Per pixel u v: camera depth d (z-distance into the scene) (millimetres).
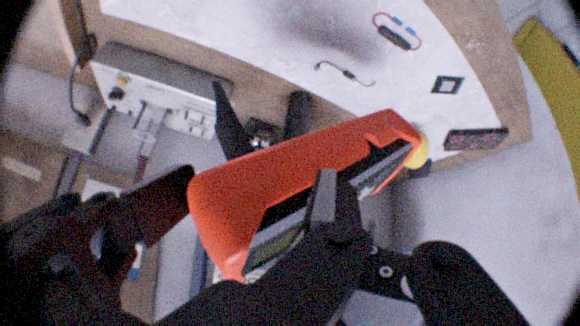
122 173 355
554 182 303
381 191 779
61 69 266
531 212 346
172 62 287
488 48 202
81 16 171
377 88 321
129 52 248
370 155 108
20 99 214
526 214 358
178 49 270
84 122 282
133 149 381
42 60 225
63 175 272
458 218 541
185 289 356
